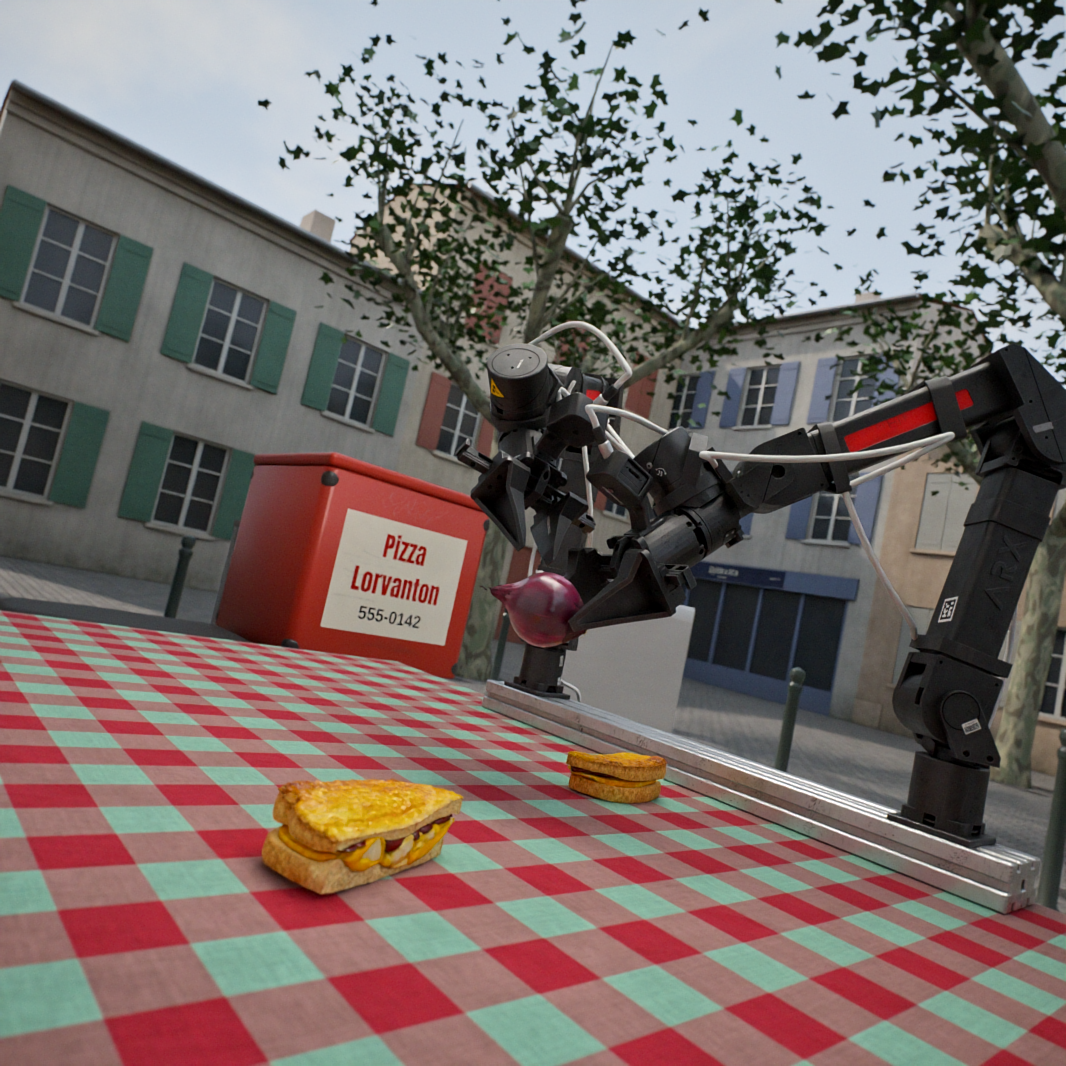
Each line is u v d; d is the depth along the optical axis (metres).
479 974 0.334
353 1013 0.284
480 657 8.886
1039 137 4.833
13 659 0.757
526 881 0.458
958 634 0.681
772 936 0.455
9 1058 0.224
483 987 0.323
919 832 0.667
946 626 0.692
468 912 0.396
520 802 0.635
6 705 0.590
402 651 1.787
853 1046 0.342
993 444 0.737
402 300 9.279
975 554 0.693
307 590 1.624
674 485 0.705
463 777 0.678
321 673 1.110
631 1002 0.338
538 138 7.444
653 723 2.980
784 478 0.691
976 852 0.633
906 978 0.435
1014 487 0.691
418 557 1.797
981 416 0.700
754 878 0.564
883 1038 0.356
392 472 1.737
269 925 0.337
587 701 3.025
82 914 0.312
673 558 0.678
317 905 0.366
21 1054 0.226
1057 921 0.626
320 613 1.646
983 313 6.756
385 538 1.736
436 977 0.323
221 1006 0.271
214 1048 0.248
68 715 0.600
